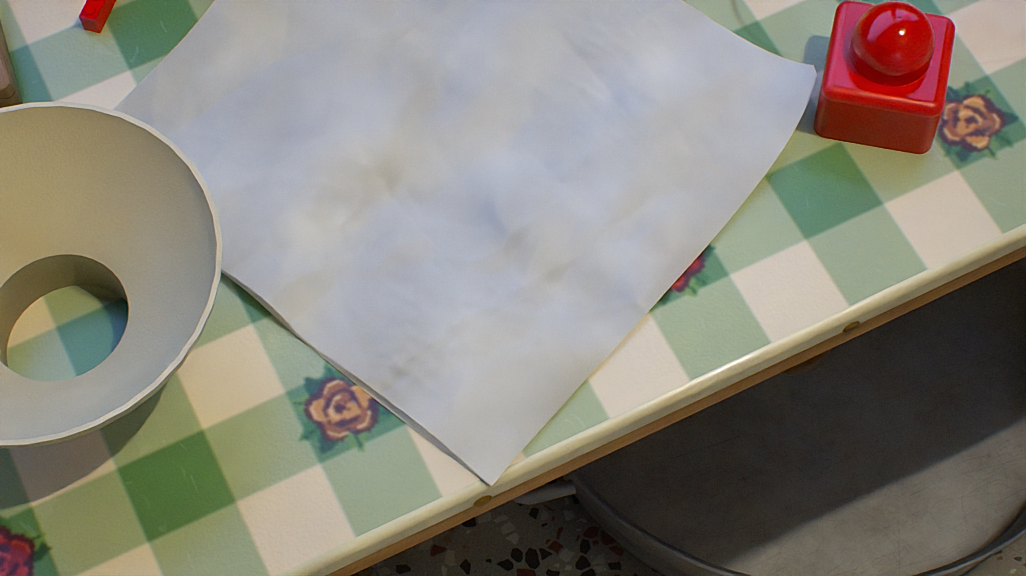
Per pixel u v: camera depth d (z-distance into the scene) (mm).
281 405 725
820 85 779
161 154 706
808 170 761
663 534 1504
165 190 707
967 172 758
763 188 759
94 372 703
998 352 1562
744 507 1511
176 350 673
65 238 728
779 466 1526
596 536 1511
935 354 1564
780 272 741
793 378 1560
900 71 729
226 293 748
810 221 751
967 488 1509
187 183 700
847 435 1535
